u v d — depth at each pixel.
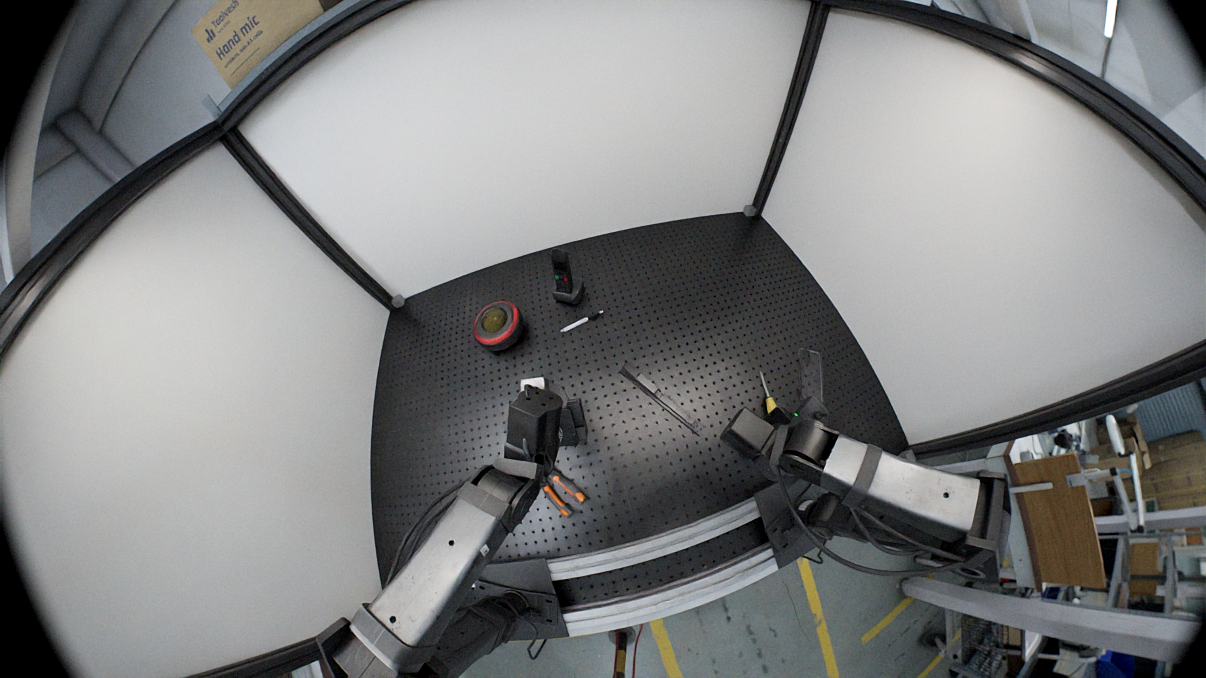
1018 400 0.188
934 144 0.250
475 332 0.654
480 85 0.387
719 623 0.827
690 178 0.785
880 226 0.476
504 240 0.805
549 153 0.599
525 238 0.828
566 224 0.832
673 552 0.457
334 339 0.524
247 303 0.252
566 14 0.302
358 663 0.060
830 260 0.694
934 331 0.394
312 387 0.418
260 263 0.284
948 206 0.280
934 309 0.385
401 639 0.089
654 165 0.715
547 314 0.757
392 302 0.789
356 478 0.474
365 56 0.216
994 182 0.164
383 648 0.075
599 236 0.911
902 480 0.160
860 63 0.295
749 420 0.345
